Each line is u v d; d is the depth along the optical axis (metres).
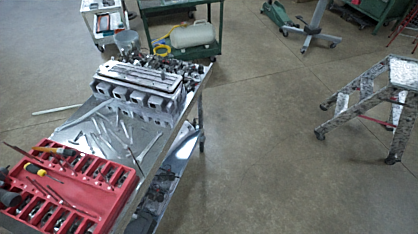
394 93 1.543
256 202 1.756
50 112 2.439
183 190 1.831
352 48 3.157
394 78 1.572
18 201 0.837
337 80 2.706
